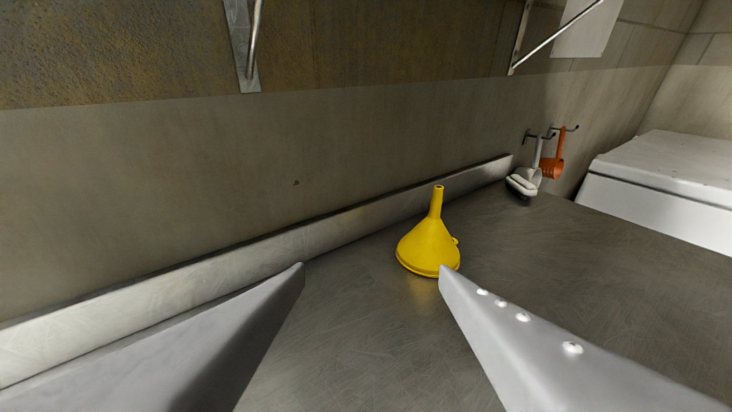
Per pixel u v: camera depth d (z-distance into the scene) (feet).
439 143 2.075
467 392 1.048
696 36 4.827
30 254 0.978
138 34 0.906
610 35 3.049
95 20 0.840
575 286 1.532
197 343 0.199
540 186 3.767
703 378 1.103
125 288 1.153
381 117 1.645
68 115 0.890
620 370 0.172
